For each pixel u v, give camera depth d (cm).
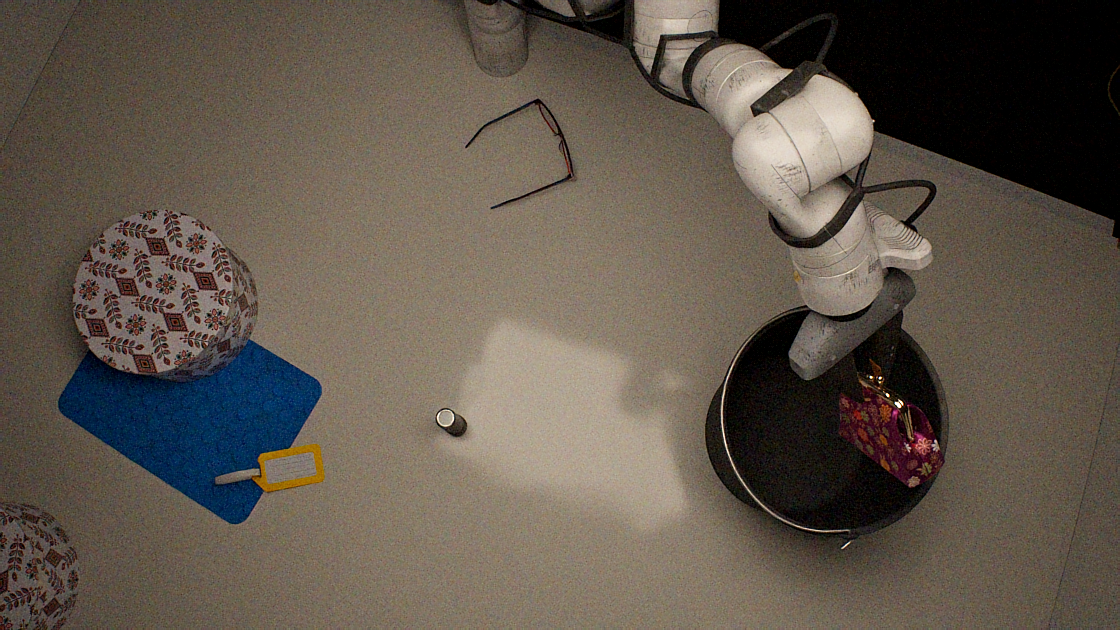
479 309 139.6
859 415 92.7
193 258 127.8
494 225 142.4
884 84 231.7
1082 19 236.0
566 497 133.7
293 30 149.8
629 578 131.2
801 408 135.4
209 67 148.6
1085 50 234.0
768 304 139.6
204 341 125.3
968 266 140.8
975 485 133.6
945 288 140.0
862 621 129.6
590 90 147.2
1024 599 130.0
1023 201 143.3
